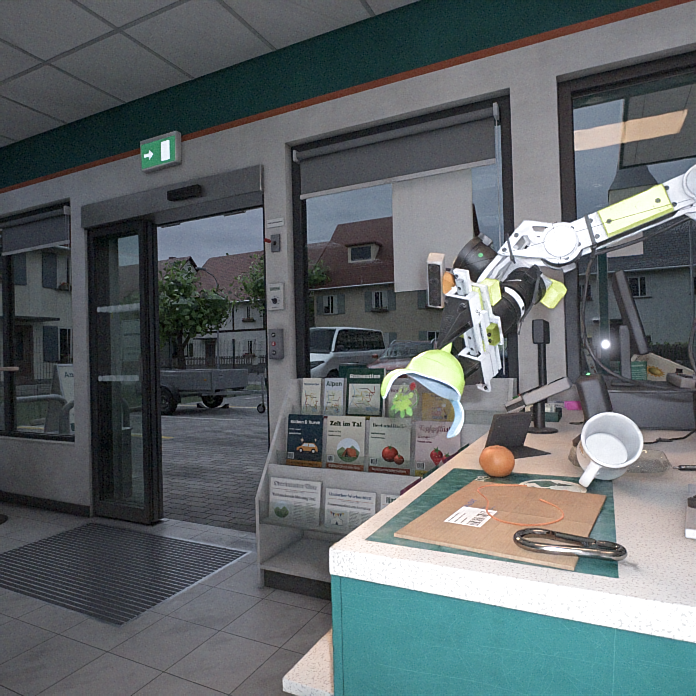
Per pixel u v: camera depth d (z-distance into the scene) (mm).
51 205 3943
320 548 2650
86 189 3663
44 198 3881
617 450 890
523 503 745
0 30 2674
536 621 505
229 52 2935
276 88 2925
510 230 2409
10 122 3711
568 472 942
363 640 589
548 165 2272
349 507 2315
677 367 1842
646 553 563
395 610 572
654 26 2087
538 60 2290
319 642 845
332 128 2762
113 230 3581
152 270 3549
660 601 456
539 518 677
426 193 2617
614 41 2153
